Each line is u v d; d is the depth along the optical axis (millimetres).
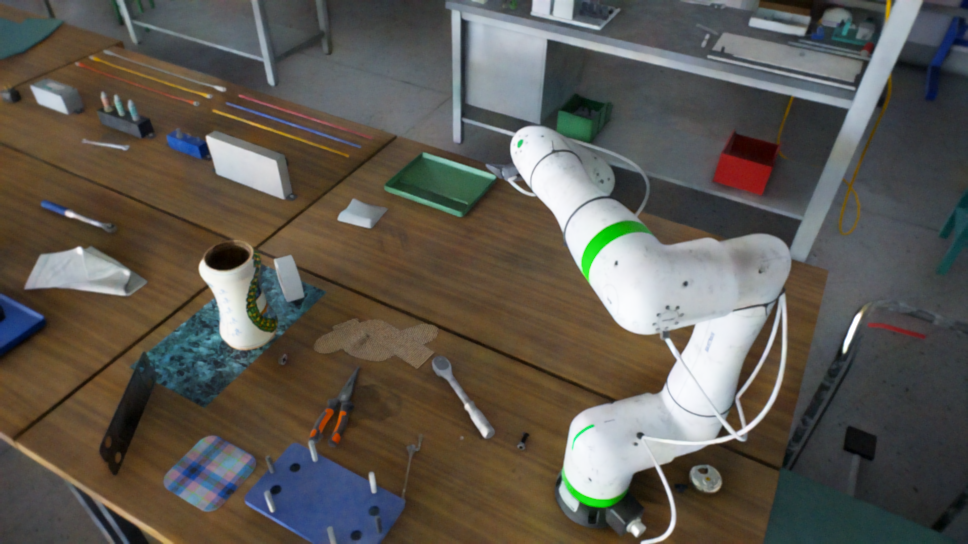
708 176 3531
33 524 2233
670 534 1355
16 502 2289
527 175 1257
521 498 1407
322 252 1979
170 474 1427
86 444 1481
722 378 1168
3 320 1745
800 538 1878
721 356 1132
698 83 4725
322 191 2207
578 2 3286
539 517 1376
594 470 1246
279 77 4656
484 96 3807
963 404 2684
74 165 2287
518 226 2091
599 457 1226
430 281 1896
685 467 1470
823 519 1922
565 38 3327
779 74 2923
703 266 969
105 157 2327
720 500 1413
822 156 4042
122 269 1872
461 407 1576
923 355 2872
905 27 2521
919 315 1673
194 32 4743
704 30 3265
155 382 1608
